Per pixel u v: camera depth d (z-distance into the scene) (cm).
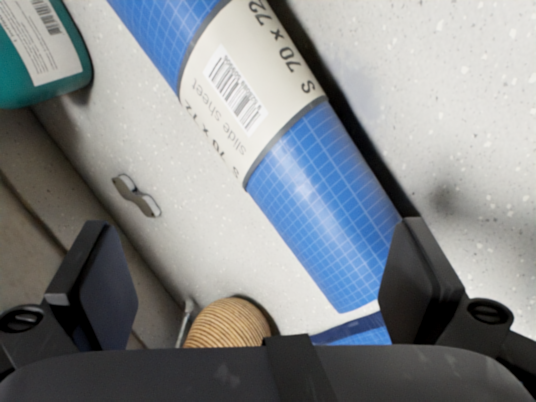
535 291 25.8
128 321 12.4
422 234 10.8
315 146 22.9
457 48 20.1
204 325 41.8
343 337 39.8
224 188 36.2
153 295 54.7
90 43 34.2
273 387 6.2
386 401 6.1
